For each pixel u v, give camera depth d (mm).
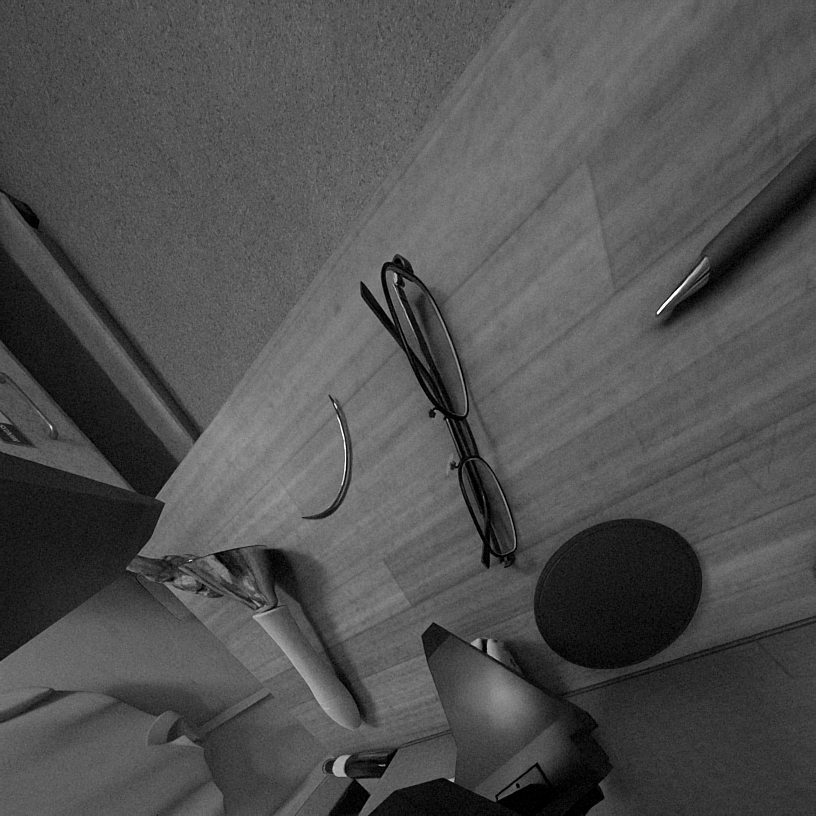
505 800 61
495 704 87
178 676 988
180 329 847
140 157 686
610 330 105
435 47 537
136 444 959
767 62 75
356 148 615
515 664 159
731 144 82
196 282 784
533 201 94
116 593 921
